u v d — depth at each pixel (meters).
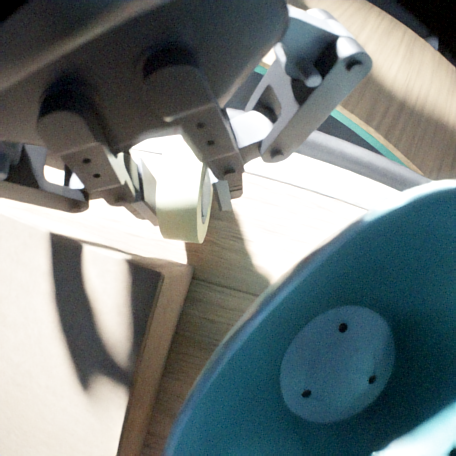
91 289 0.100
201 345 0.175
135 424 0.124
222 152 0.081
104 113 0.061
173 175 0.123
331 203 0.170
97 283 0.100
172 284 0.121
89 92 0.052
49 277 0.102
